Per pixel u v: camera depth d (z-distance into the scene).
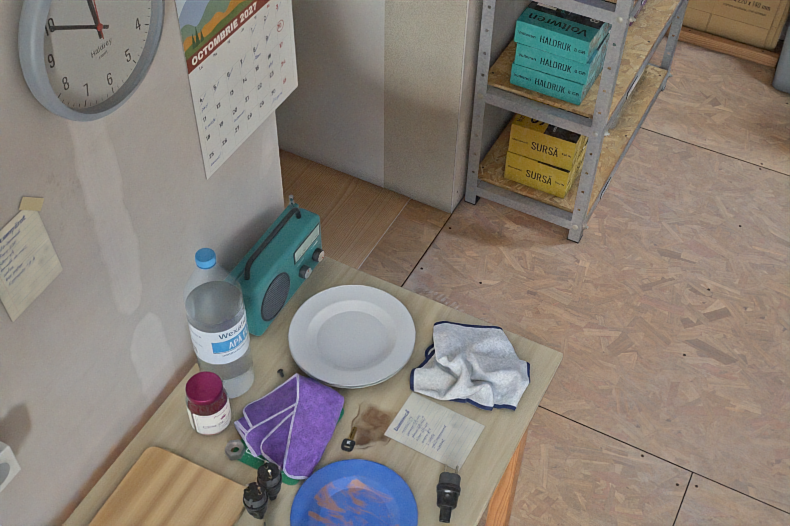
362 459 1.713
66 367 1.527
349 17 2.818
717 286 2.973
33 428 1.507
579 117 2.791
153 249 1.630
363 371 1.808
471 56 2.768
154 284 1.673
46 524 1.640
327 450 1.724
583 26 2.690
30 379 1.455
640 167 3.325
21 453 1.502
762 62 3.712
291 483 1.677
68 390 1.555
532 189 3.111
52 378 1.504
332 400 1.744
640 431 2.626
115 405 1.701
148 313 1.689
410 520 1.617
